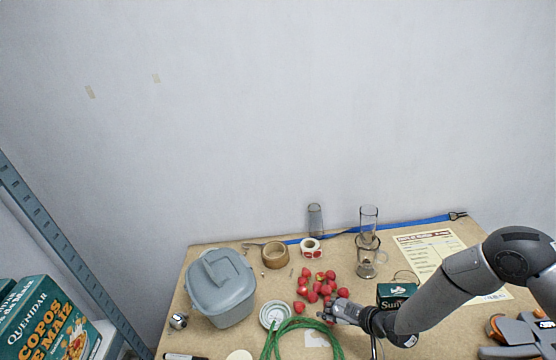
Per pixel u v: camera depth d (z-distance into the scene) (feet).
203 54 2.583
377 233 3.523
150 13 2.409
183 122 2.944
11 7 2.392
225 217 3.646
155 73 2.678
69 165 3.239
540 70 2.633
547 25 2.432
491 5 2.357
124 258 4.083
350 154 3.132
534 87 2.718
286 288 3.075
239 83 2.722
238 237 3.837
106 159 3.192
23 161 3.214
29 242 3.827
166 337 2.831
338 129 2.972
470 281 1.488
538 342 2.146
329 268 3.201
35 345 2.012
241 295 2.623
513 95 2.762
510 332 2.233
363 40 2.509
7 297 2.061
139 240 3.883
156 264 4.148
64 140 3.067
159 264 4.147
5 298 2.056
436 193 3.409
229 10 2.392
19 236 3.698
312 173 3.271
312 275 3.160
